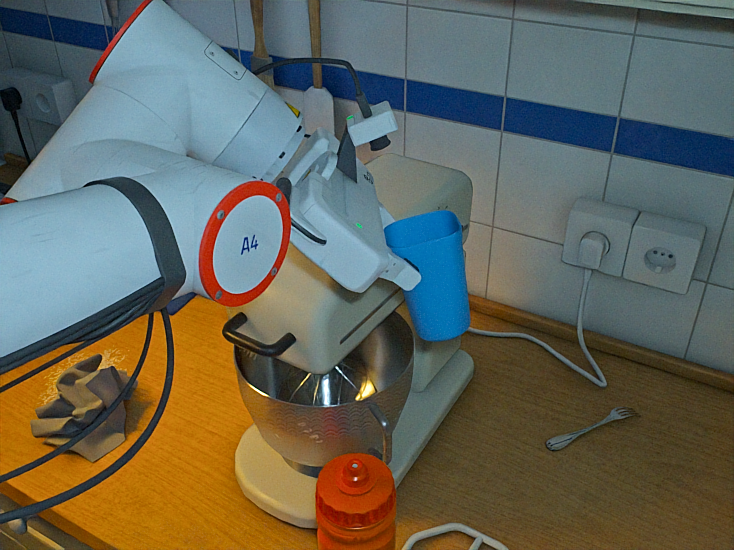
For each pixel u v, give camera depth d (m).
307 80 1.126
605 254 0.964
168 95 0.503
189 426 0.954
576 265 0.993
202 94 0.515
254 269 0.455
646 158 0.918
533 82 0.946
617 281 1.023
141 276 0.386
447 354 0.981
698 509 0.838
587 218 0.951
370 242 0.516
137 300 0.377
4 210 0.350
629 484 0.869
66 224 0.358
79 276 0.354
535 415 0.967
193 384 1.022
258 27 1.090
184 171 0.439
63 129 0.491
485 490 0.864
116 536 0.814
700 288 0.966
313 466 0.840
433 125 1.052
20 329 0.334
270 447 0.877
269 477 0.839
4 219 0.343
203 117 0.519
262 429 0.787
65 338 0.338
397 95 1.058
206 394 1.005
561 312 1.096
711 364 1.011
